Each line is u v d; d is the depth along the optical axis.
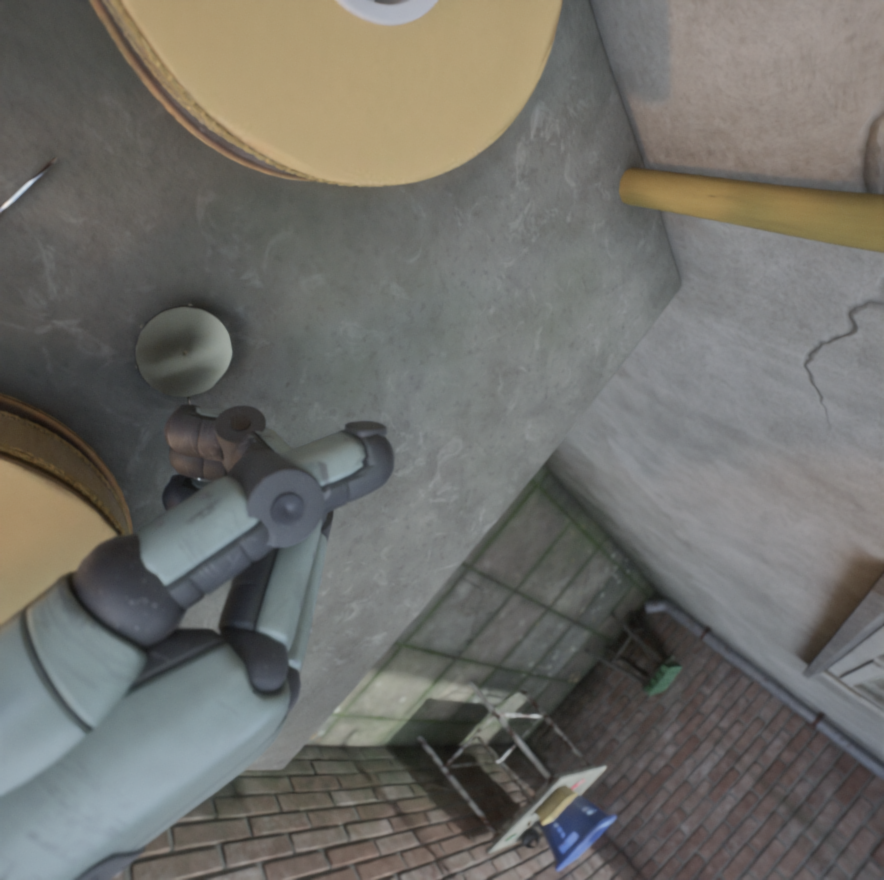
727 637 2.554
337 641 0.296
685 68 0.196
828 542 0.525
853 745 2.188
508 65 0.144
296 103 0.117
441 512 0.295
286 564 0.109
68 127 0.122
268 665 0.096
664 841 2.643
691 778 2.722
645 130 0.242
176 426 0.130
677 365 0.456
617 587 2.894
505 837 1.900
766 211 0.198
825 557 0.569
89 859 0.075
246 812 1.348
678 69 0.199
